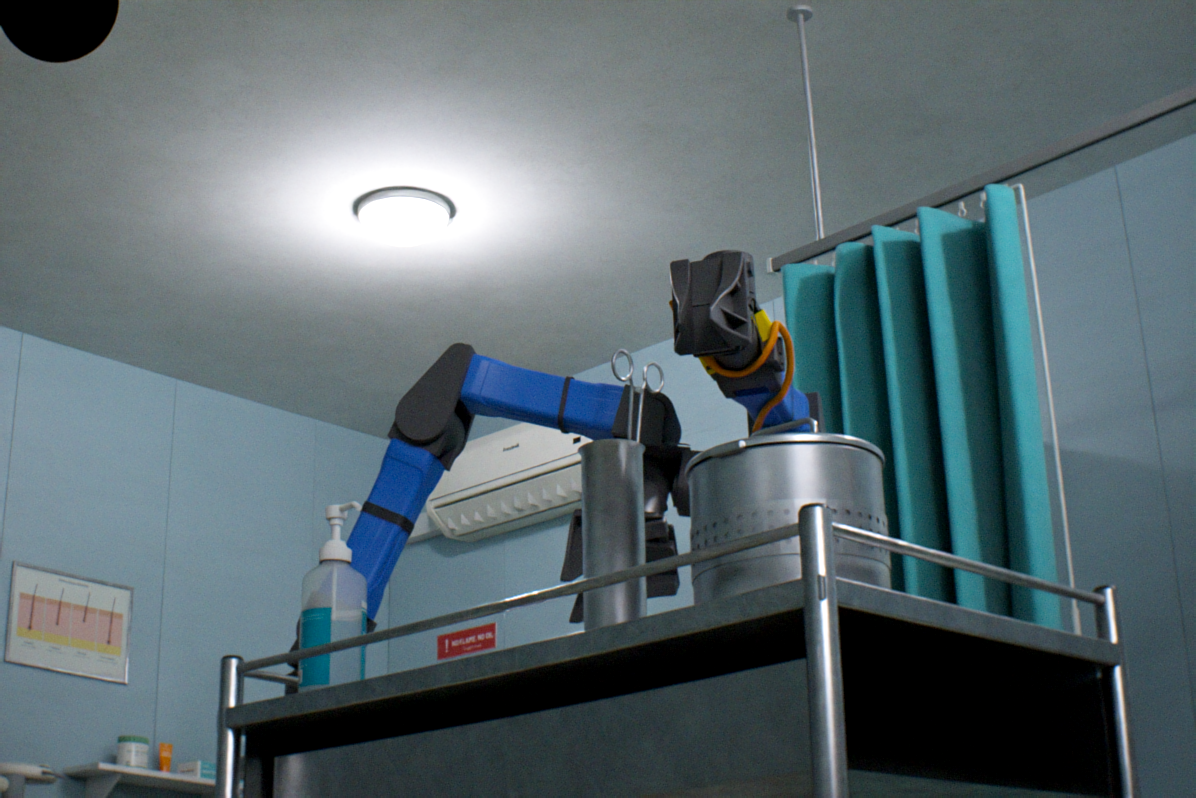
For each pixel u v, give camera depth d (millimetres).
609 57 4249
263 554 6152
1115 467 4427
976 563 1421
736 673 1356
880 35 4146
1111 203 4693
